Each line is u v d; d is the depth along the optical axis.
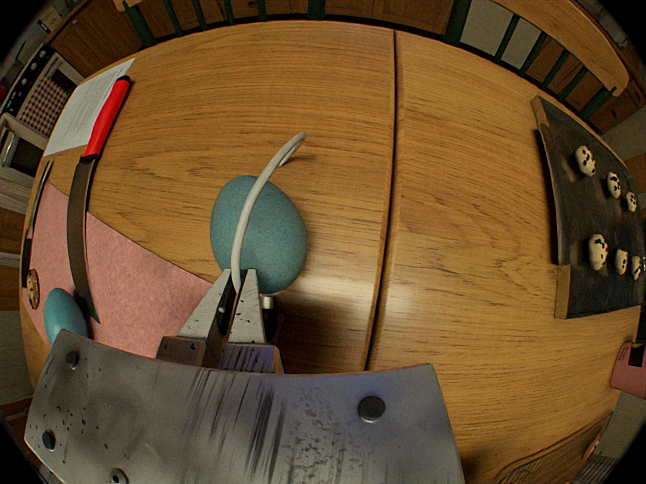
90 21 0.457
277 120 0.194
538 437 0.139
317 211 0.182
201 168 0.190
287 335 0.171
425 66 0.201
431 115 0.192
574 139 0.187
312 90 0.197
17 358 0.526
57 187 0.201
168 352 0.067
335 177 0.185
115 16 0.631
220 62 0.209
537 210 0.177
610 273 0.161
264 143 0.191
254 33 0.215
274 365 0.069
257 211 0.124
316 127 0.192
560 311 0.154
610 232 0.168
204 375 0.051
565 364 0.153
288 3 0.931
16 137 0.340
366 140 0.189
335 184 0.184
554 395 0.148
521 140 0.188
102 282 0.176
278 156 0.105
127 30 0.832
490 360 0.162
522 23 0.583
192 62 0.212
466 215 0.179
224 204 0.129
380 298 0.177
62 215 0.190
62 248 0.184
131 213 0.187
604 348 0.147
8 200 0.201
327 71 0.201
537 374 0.155
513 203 0.179
